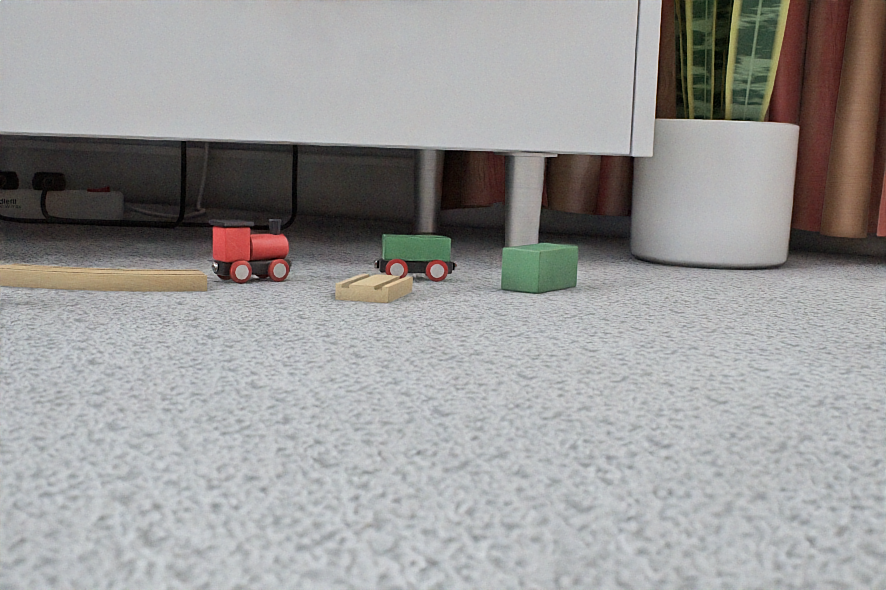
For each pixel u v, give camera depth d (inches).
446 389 23.24
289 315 31.81
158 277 35.38
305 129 40.74
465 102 42.28
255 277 39.70
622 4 43.53
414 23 41.36
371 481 16.89
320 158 69.97
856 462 18.93
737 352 28.69
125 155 75.95
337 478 16.98
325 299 35.11
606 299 37.50
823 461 18.91
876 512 16.34
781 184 48.27
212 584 12.86
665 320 33.49
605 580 13.41
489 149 43.60
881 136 54.15
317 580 13.09
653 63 44.20
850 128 50.62
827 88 53.34
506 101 42.72
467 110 42.34
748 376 25.73
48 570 13.08
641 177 49.64
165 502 15.60
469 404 22.01
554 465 18.09
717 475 17.88
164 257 44.71
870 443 20.20
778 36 47.55
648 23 43.93
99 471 16.88
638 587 13.24
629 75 43.98
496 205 65.45
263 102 40.20
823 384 25.16
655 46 44.13
